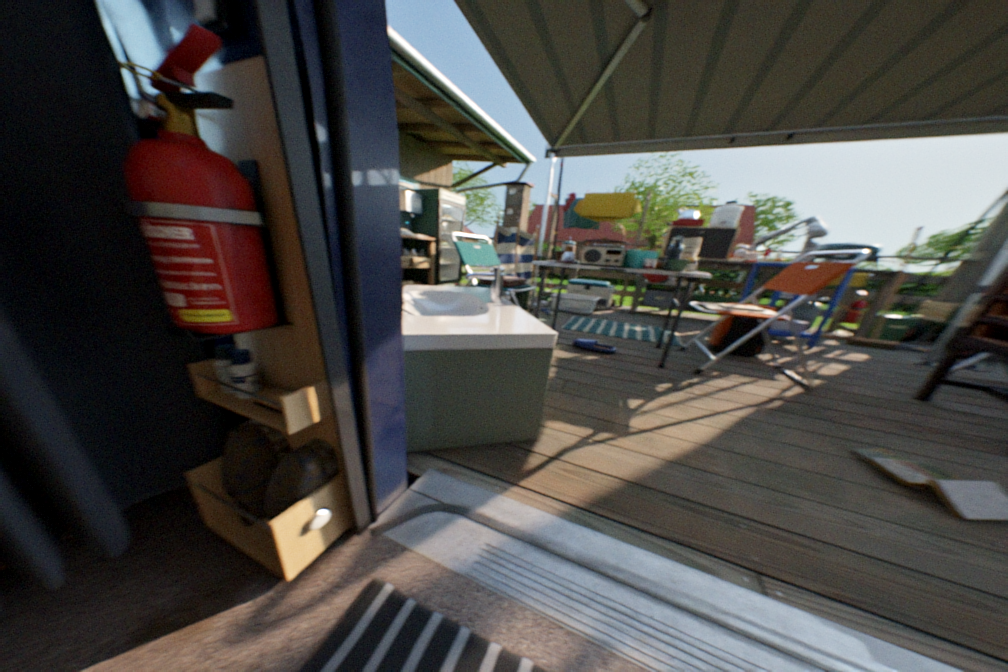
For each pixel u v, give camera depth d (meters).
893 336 2.665
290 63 0.312
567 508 0.721
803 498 0.804
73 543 0.571
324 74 0.352
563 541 0.636
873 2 1.085
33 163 0.356
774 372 1.763
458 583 0.545
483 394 0.863
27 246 0.382
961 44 1.221
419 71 2.311
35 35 0.326
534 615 0.504
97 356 0.453
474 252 2.097
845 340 2.720
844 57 1.342
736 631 0.498
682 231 3.037
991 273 1.847
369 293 0.492
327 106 0.364
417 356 0.769
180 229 0.343
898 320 2.614
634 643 0.475
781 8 1.136
